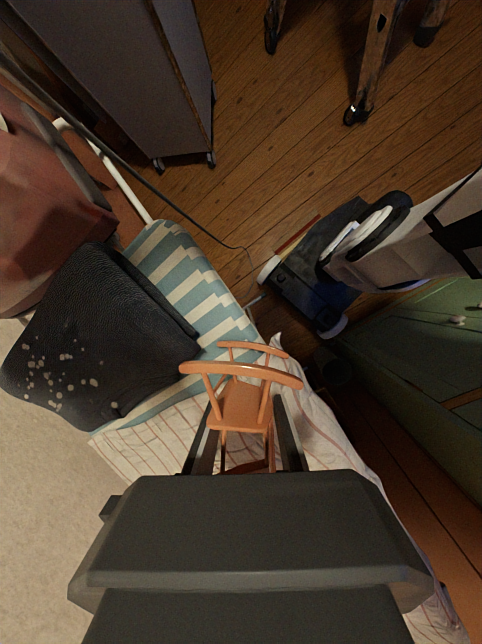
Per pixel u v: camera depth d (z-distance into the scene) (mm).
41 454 209
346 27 671
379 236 292
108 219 134
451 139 702
